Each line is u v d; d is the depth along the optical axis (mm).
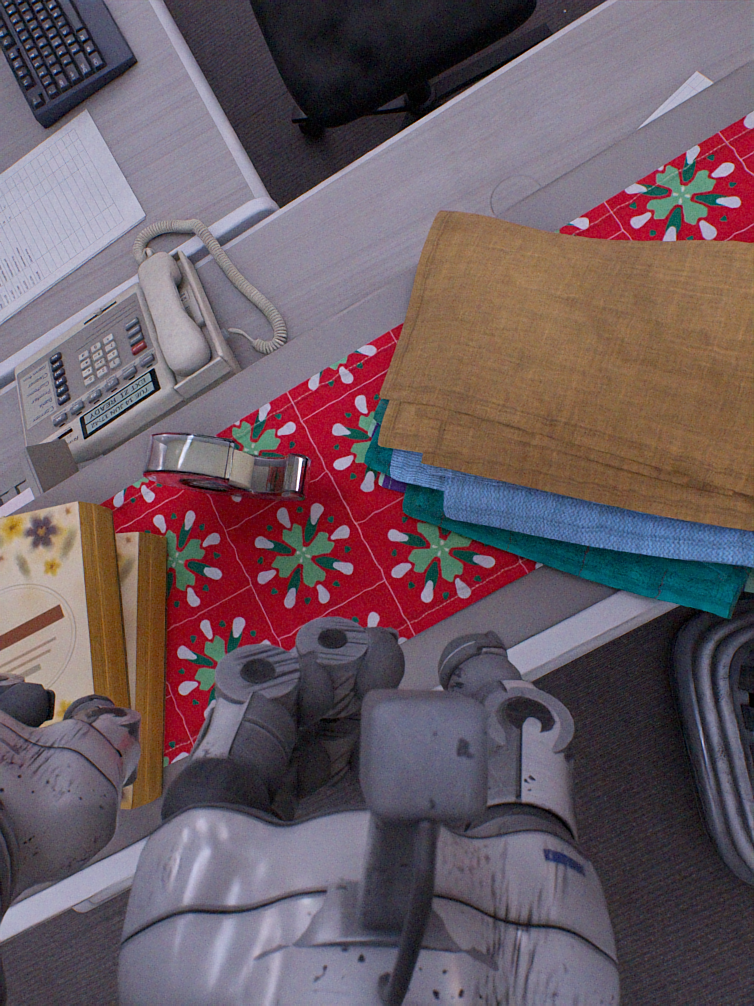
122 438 878
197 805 171
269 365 557
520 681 235
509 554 492
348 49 1277
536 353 463
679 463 432
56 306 1068
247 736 191
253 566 535
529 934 157
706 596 442
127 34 1115
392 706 115
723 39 862
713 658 1256
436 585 500
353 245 937
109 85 1108
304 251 953
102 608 482
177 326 848
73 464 795
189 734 527
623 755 1450
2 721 249
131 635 505
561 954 156
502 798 196
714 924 1367
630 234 506
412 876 137
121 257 1054
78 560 477
